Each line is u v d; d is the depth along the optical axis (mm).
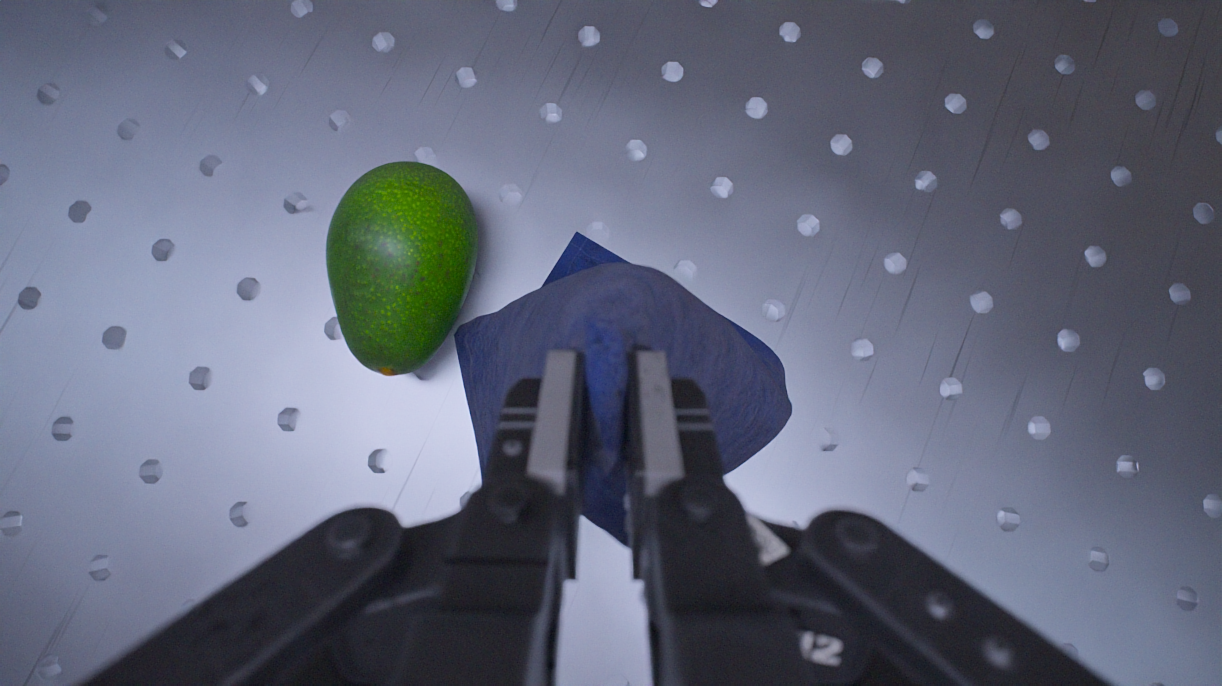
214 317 325
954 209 346
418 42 350
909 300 338
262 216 333
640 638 310
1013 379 334
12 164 333
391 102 344
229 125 340
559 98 348
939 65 358
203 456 315
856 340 342
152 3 348
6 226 328
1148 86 361
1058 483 327
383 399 322
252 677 61
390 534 76
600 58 352
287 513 313
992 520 323
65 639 301
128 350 321
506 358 279
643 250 337
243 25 348
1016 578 320
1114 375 336
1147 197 351
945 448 328
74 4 347
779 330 334
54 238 328
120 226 330
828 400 329
